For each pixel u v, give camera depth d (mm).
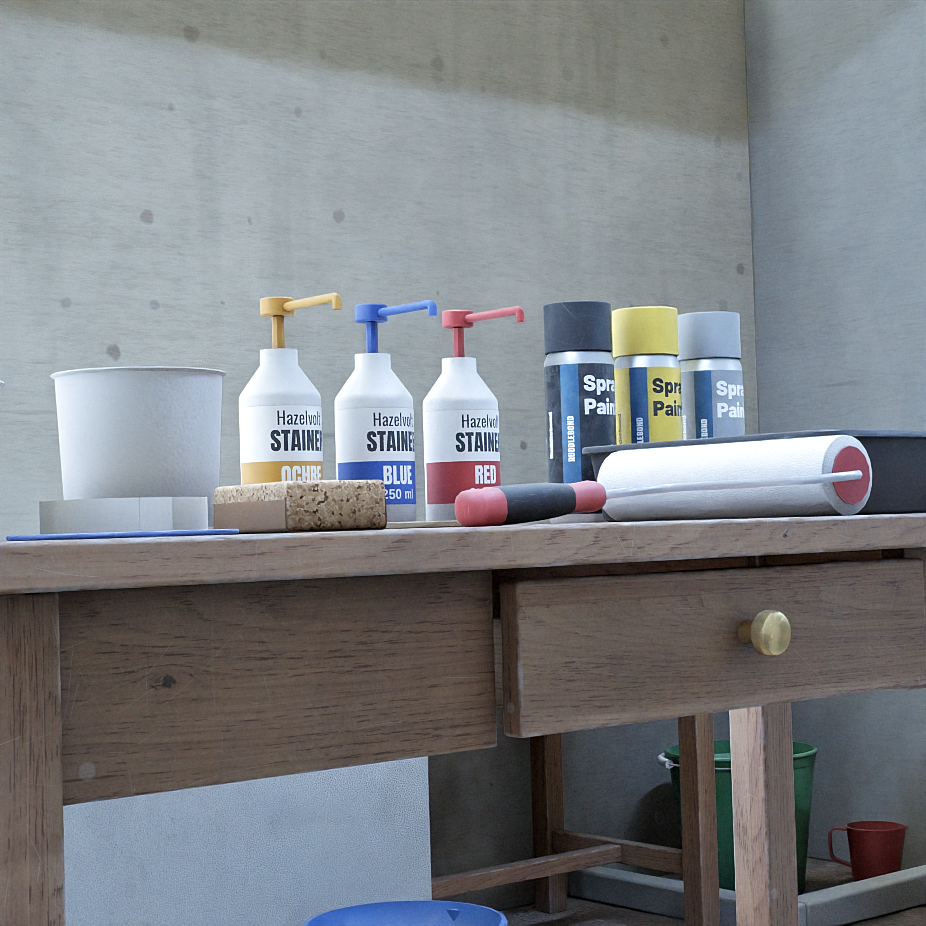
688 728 3174
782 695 1186
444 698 1025
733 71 4054
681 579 1129
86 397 1241
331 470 3281
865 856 3605
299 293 3254
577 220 3715
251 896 2384
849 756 3857
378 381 1477
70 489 1258
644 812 3761
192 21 3133
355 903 2493
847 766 3861
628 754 3739
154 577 863
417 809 2571
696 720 3161
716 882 3174
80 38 2990
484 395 1538
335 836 2476
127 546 855
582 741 3656
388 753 997
